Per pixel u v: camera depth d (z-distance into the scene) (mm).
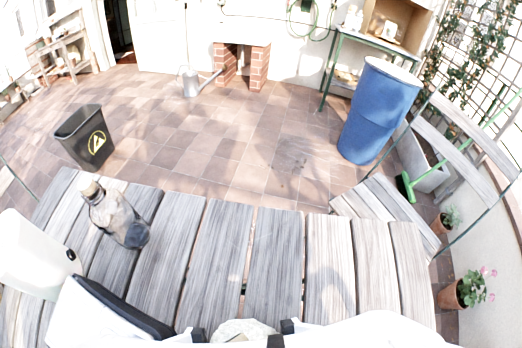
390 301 163
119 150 1198
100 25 1758
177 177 1114
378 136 1113
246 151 1318
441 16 1055
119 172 1076
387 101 921
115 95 1719
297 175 1230
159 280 158
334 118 1739
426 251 465
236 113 1603
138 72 2152
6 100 1206
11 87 1328
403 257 198
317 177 1238
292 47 1808
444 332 594
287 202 1092
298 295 167
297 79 2084
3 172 195
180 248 183
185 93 1716
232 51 1808
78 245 155
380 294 169
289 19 1515
